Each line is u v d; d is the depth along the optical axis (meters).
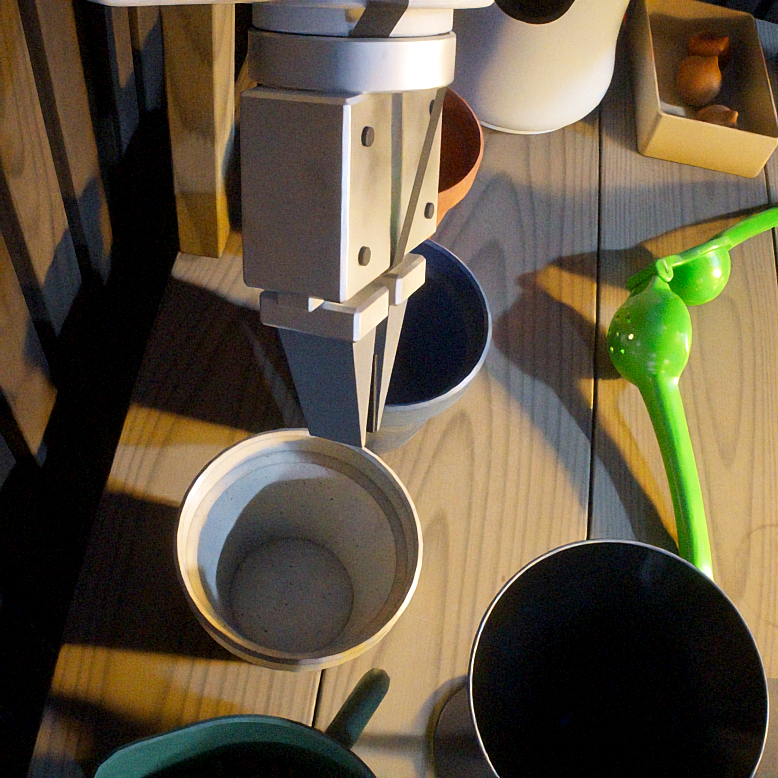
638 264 0.631
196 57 0.439
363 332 0.298
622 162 0.676
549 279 0.613
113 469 0.509
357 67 0.260
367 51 0.258
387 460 0.535
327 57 0.259
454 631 0.492
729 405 0.586
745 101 0.719
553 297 0.607
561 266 0.620
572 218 0.642
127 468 0.510
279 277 0.285
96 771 0.315
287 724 0.334
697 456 0.564
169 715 0.450
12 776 0.555
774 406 0.591
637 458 0.558
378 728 0.462
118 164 0.573
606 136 0.687
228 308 0.569
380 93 0.265
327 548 0.497
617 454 0.557
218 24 0.427
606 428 0.565
